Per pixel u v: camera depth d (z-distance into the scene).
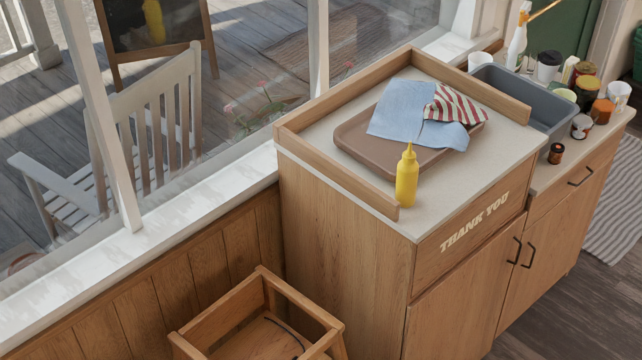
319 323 2.741
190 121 4.121
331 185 2.138
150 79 2.484
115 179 2.014
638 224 3.593
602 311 3.260
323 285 2.547
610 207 3.669
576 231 3.041
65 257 2.107
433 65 2.412
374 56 4.515
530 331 3.190
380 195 1.992
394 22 4.758
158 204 2.245
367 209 2.072
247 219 2.424
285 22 4.774
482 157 2.189
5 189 3.769
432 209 2.049
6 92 4.296
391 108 2.287
